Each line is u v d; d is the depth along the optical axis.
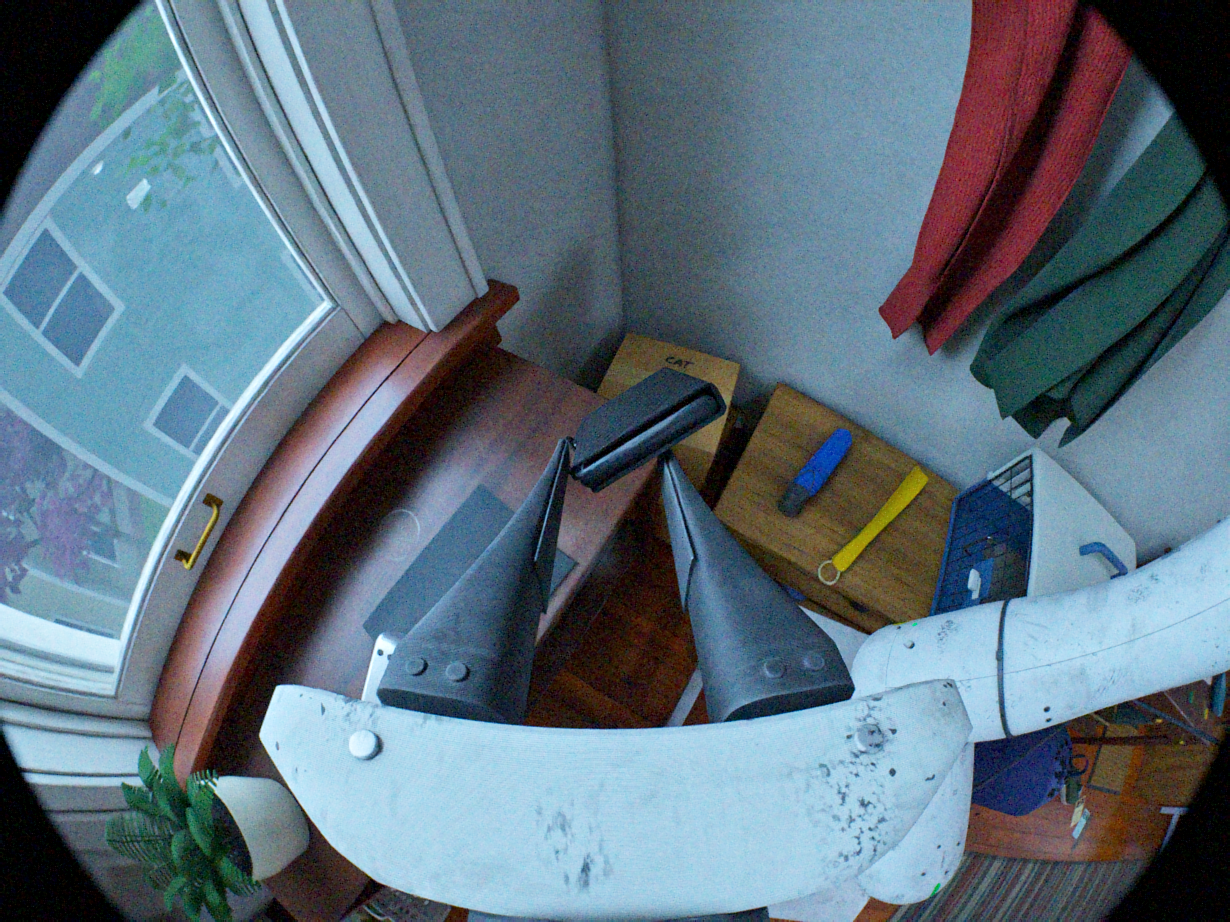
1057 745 0.421
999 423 0.521
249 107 0.158
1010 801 0.466
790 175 0.453
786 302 0.668
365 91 0.197
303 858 0.243
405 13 0.164
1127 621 0.086
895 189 0.368
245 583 0.342
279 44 0.105
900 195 0.370
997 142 0.167
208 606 0.327
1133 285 0.119
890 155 0.331
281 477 0.401
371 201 0.286
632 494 0.453
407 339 0.478
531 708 0.718
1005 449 0.546
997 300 0.375
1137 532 0.329
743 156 0.468
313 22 0.104
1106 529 0.344
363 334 0.484
